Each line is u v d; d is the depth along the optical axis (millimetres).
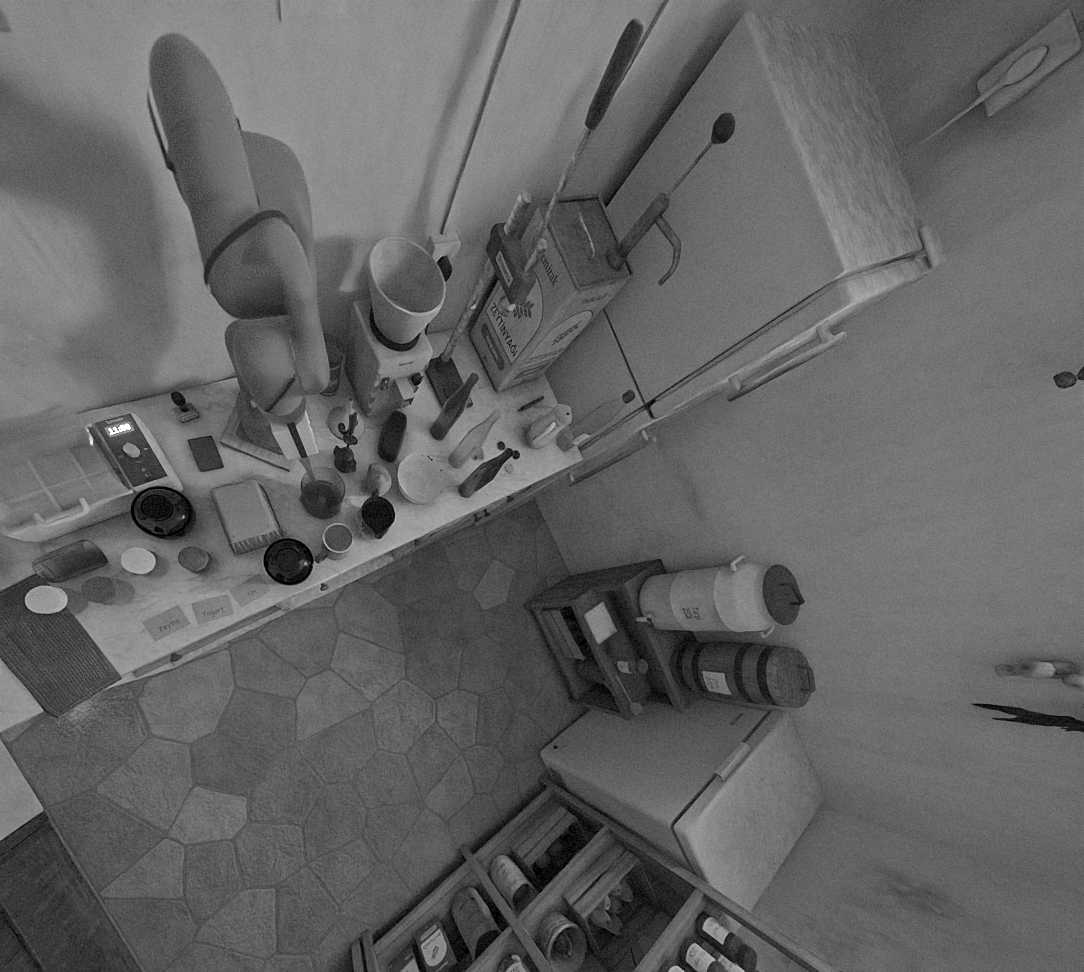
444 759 1812
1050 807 985
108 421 645
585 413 1097
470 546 1985
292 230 348
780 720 1427
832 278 602
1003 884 1101
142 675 1087
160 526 648
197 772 1443
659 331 841
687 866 1263
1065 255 666
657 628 1554
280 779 1546
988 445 819
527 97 560
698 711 1682
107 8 325
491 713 1930
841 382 960
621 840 1463
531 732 2005
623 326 901
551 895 1382
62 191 418
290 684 1596
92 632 670
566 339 927
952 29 662
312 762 1596
